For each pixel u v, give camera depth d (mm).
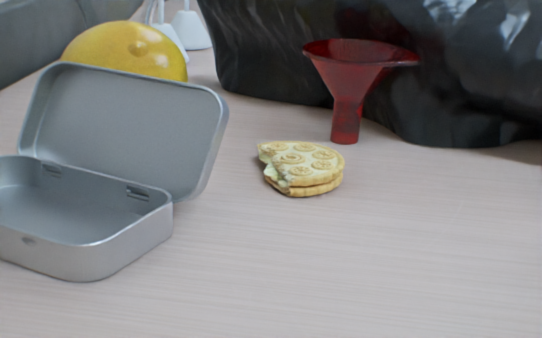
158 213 293
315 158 363
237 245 304
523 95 376
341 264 293
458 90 396
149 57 367
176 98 329
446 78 393
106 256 272
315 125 439
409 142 419
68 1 569
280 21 436
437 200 350
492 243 313
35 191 342
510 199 354
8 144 394
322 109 467
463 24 376
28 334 244
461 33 376
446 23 379
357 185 363
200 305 263
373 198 350
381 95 420
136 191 318
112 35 366
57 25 557
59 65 345
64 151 350
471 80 384
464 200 351
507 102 386
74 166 347
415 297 273
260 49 472
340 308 265
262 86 479
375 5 394
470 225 328
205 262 290
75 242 300
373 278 284
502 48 370
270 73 475
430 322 259
